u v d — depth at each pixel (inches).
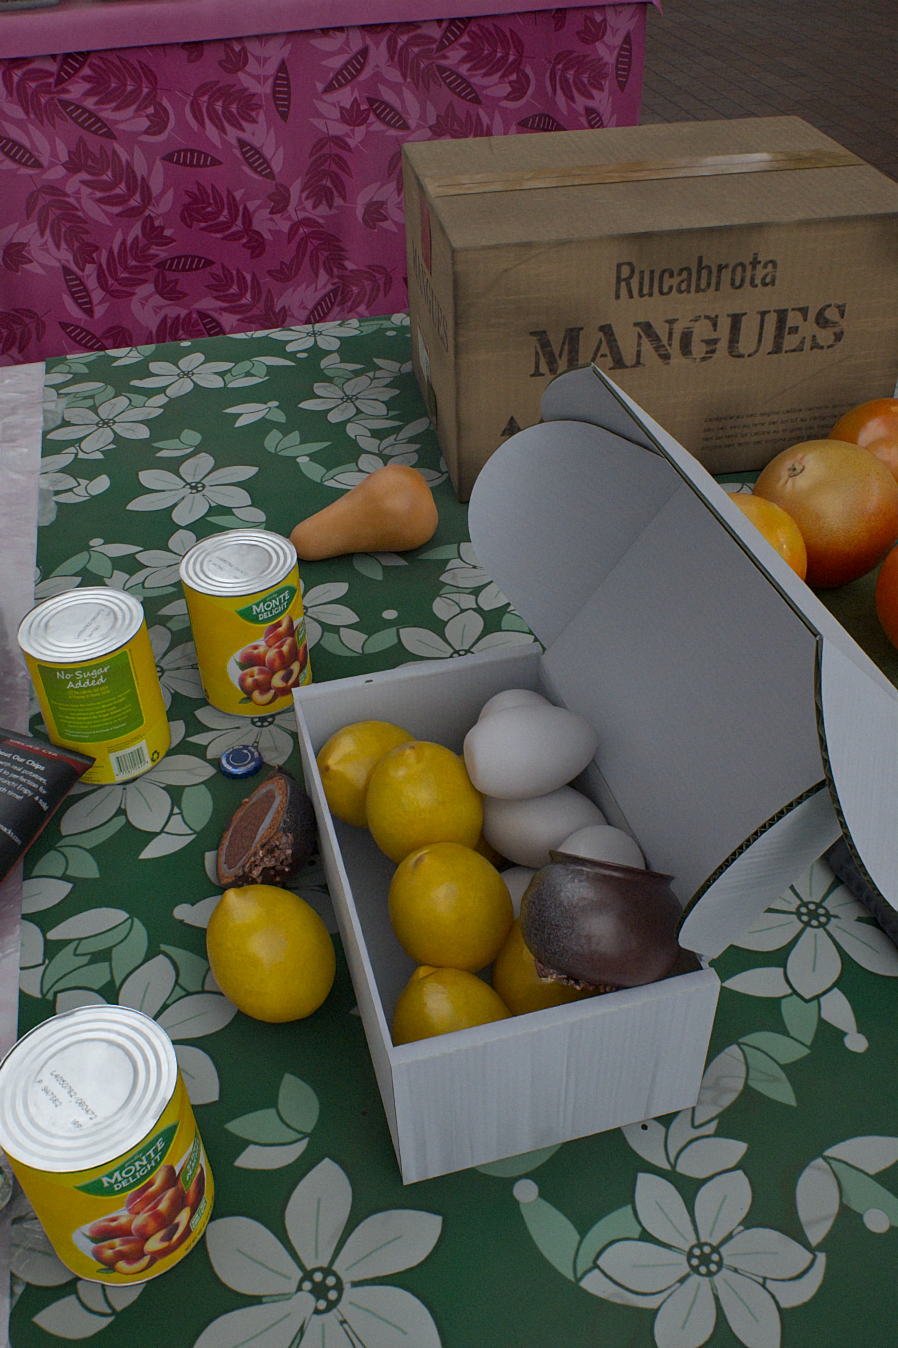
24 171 98.28
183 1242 20.53
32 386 47.75
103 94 96.49
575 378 23.73
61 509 40.24
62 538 38.85
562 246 34.80
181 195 102.58
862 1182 21.51
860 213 35.80
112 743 29.17
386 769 23.85
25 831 27.22
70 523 39.54
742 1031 24.04
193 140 100.20
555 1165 21.94
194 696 32.54
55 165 98.67
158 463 42.48
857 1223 20.93
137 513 39.91
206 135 100.23
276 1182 21.82
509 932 23.17
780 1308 19.85
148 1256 20.02
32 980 25.42
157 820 28.98
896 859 16.83
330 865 24.83
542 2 99.65
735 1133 22.33
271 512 39.73
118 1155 18.04
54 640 28.08
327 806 23.92
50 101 95.79
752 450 40.32
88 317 106.45
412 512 35.96
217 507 40.07
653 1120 22.59
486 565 26.42
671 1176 21.72
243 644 30.24
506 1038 19.60
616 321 36.49
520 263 34.91
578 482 25.47
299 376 47.56
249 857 26.06
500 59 102.14
